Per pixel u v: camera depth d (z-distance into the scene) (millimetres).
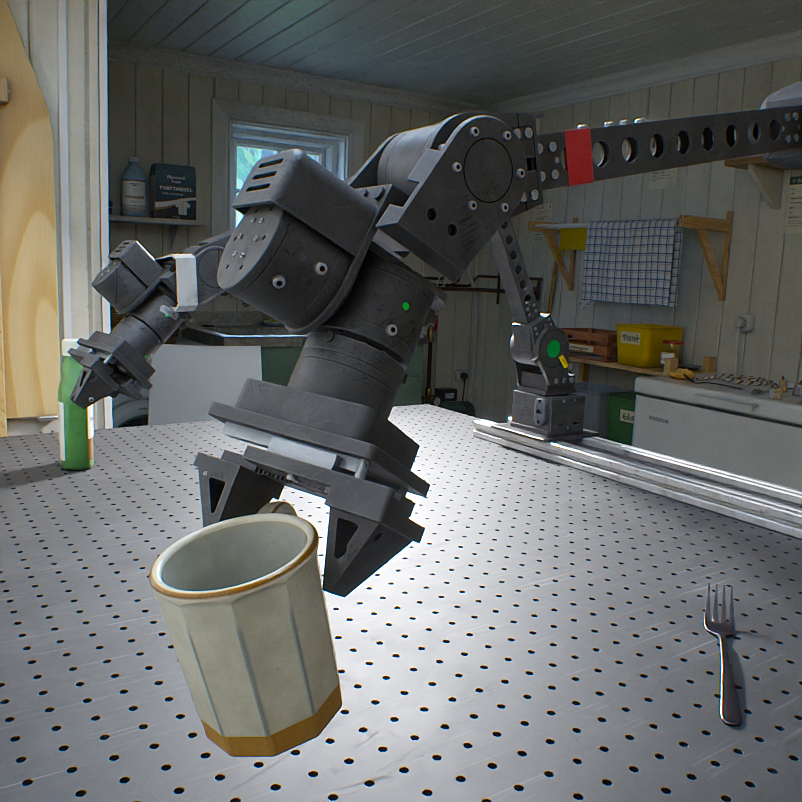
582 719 544
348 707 549
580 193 3789
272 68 3608
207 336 3332
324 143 3971
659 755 507
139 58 3341
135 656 606
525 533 942
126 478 1101
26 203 1653
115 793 446
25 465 1145
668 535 949
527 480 1179
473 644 651
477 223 405
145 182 3327
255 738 362
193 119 3524
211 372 2682
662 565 847
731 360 3126
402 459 403
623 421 3277
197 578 400
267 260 363
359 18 2848
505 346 4344
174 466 1178
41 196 1667
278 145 3894
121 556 810
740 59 2986
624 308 3593
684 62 3162
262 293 375
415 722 533
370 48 3240
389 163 432
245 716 358
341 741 508
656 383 2722
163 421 2664
